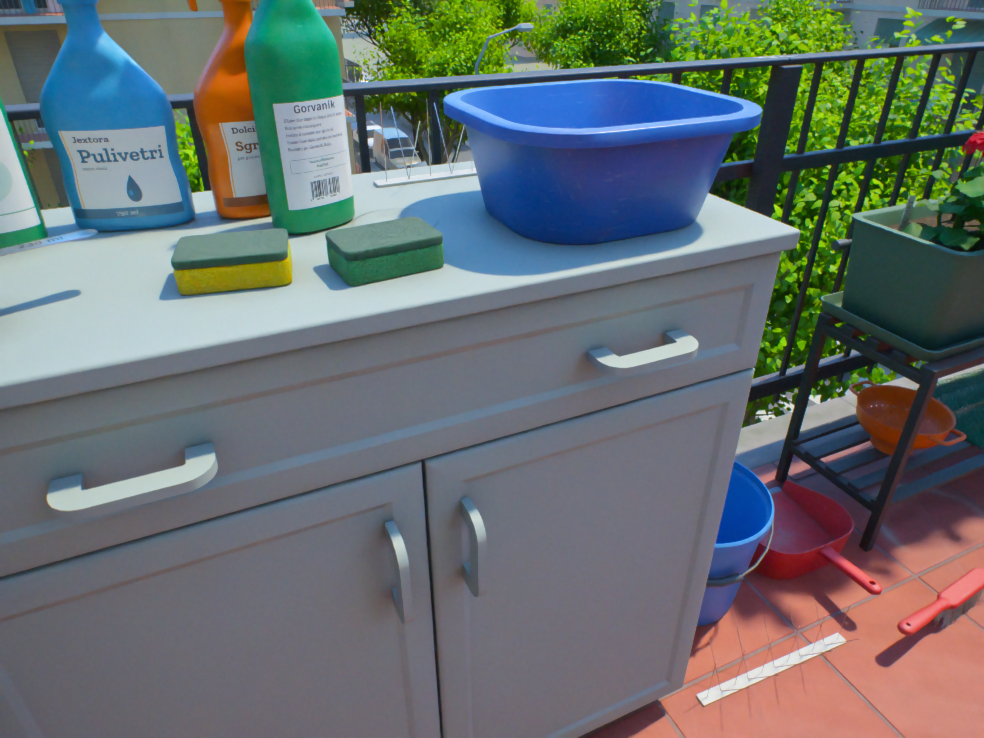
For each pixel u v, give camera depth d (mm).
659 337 735
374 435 635
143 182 700
